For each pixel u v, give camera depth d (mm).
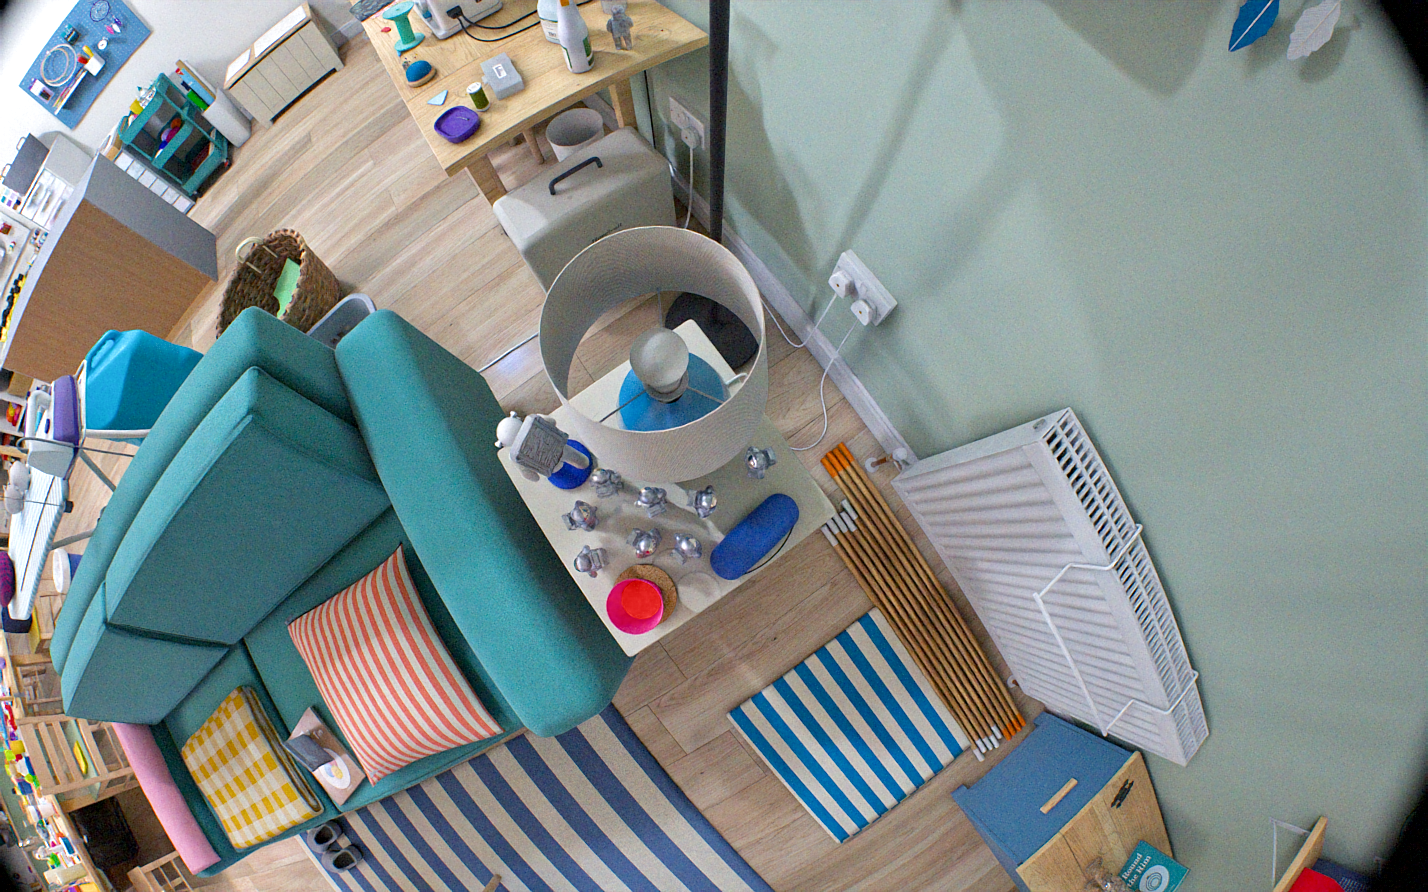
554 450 608
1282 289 203
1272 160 153
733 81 802
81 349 994
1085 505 531
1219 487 369
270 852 1040
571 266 417
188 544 526
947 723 1133
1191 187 251
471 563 689
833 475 1279
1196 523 425
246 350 541
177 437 522
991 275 598
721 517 742
